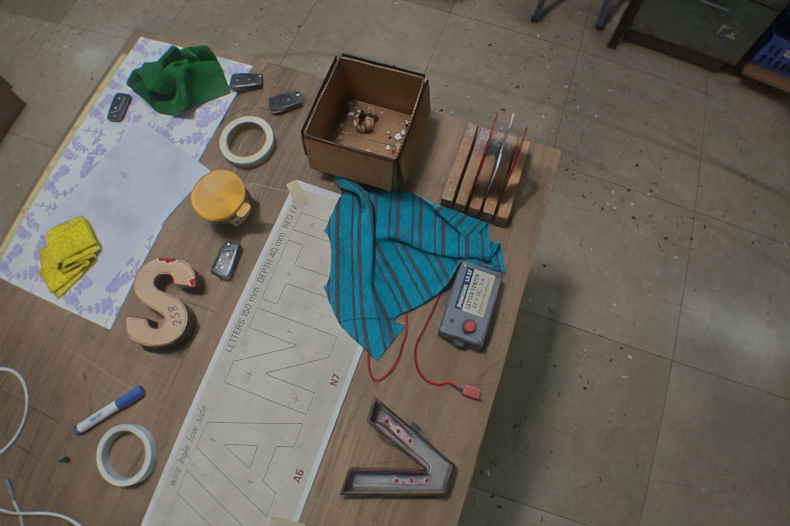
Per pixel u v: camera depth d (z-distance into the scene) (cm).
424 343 79.8
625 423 151.3
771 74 186.0
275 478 72.0
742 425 150.8
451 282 83.3
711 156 185.1
